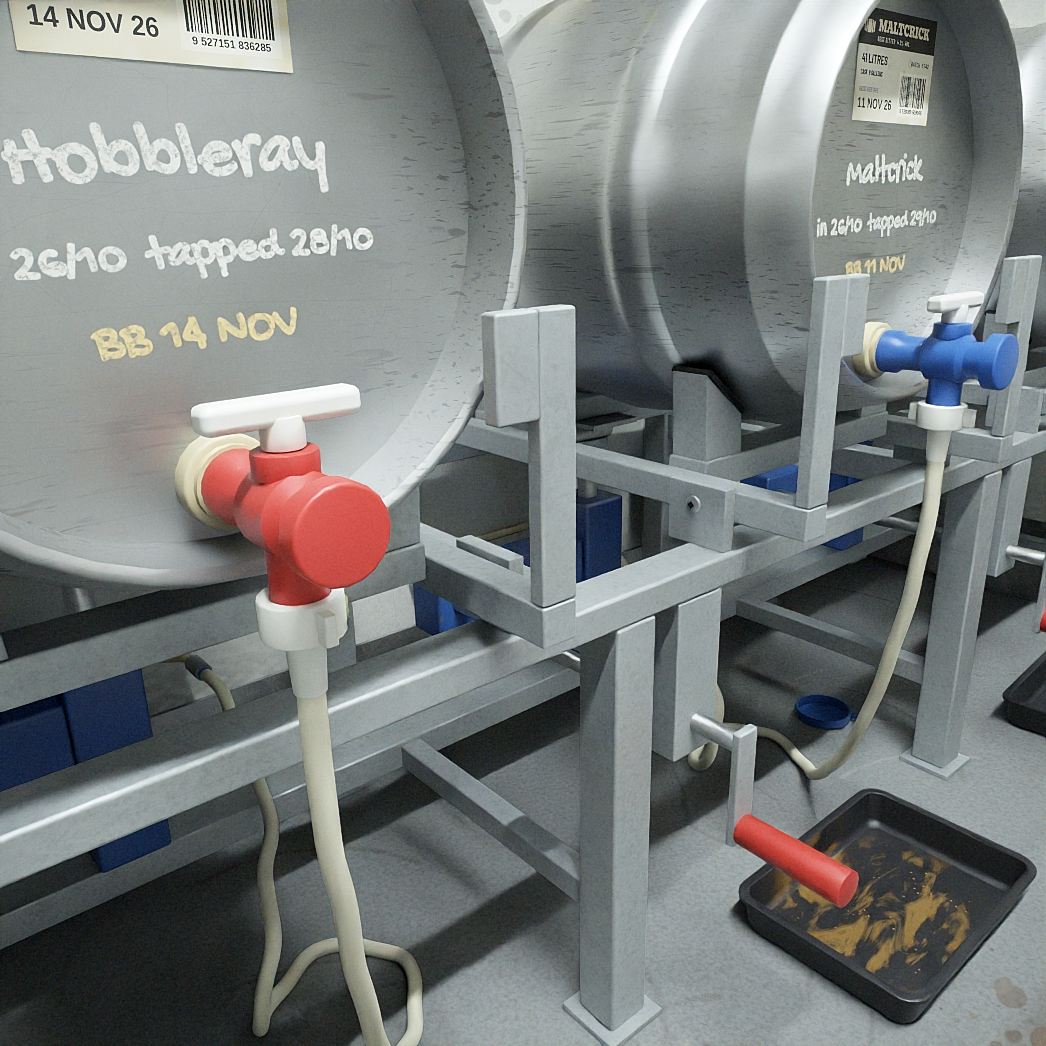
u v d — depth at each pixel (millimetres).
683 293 682
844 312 611
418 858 962
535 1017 769
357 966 478
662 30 661
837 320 608
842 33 589
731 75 621
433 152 452
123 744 740
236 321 408
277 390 428
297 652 382
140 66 359
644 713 669
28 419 363
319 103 409
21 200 344
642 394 832
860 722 893
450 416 458
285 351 426
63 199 353
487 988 799
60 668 443
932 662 1061
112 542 393
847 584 1636
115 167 361
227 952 845
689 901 894
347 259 436
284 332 424
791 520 655
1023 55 1003
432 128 449
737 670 1340
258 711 486
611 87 685
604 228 699
